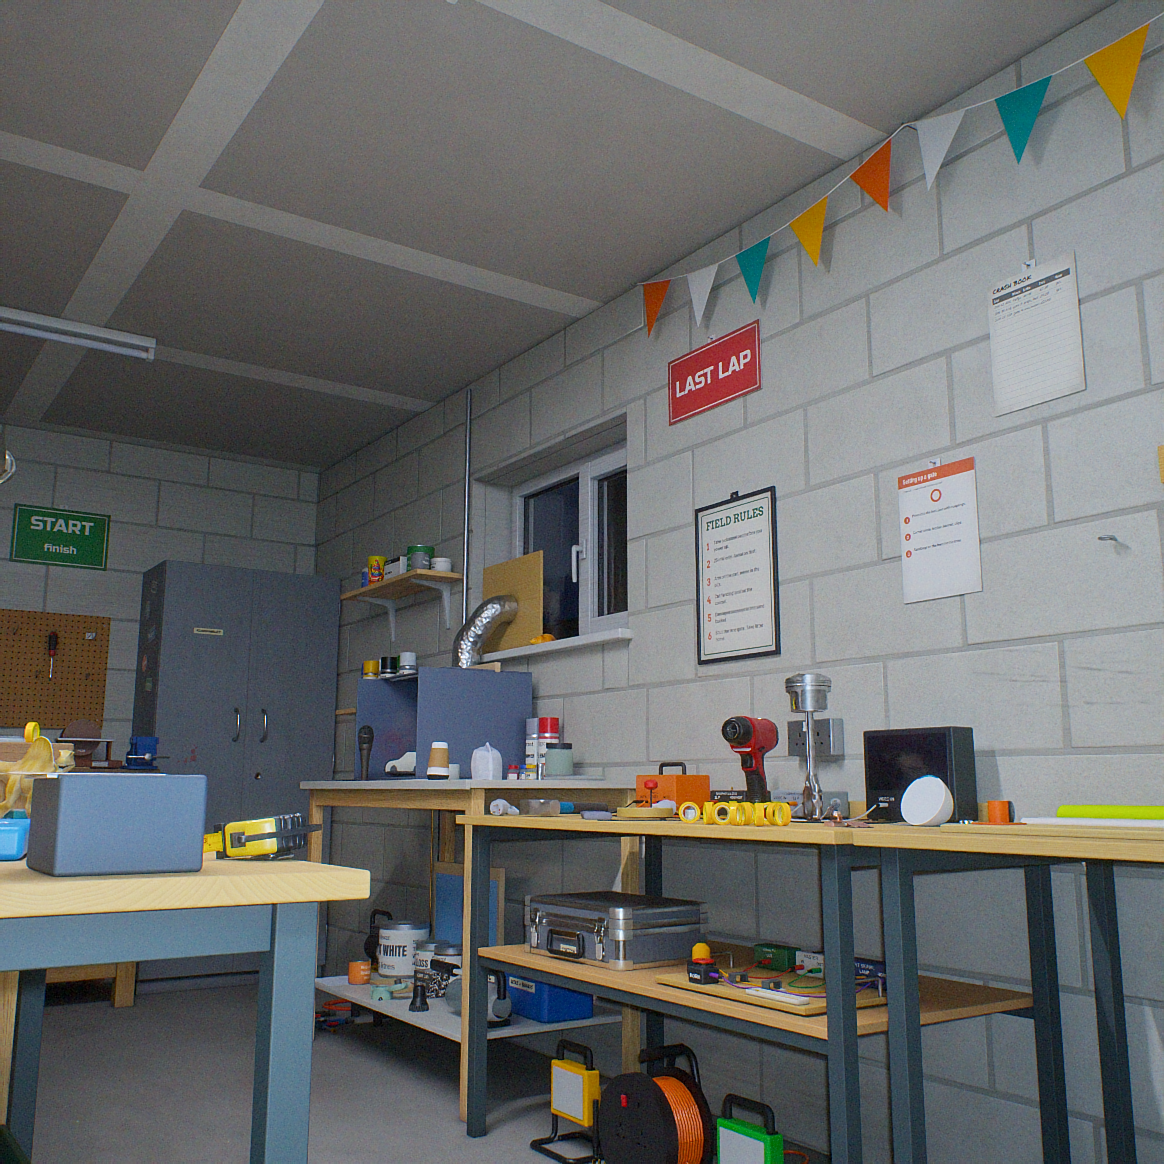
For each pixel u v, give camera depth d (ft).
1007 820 5.908
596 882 11.479
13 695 16.041
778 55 8.221
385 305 12.486
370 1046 12.275
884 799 8.065
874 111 8.896
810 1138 8.827
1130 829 5.233
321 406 15.788
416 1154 8.649
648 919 8.316
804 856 9.185
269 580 17.071
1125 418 7.282
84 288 12.074
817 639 9.309
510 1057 11.788
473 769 10.890
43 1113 9.714
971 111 8.564
